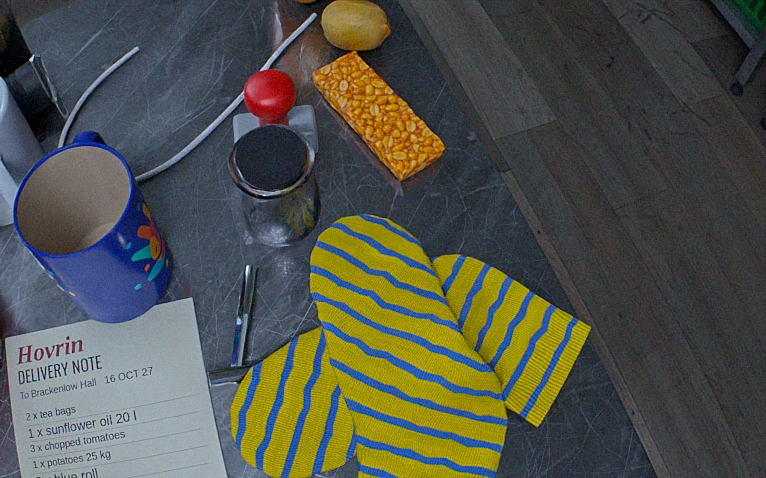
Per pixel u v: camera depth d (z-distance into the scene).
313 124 0.488
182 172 0.505
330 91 0.528
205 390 0.427
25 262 0.464
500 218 0.498
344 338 0.429
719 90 1.704
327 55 0.563
